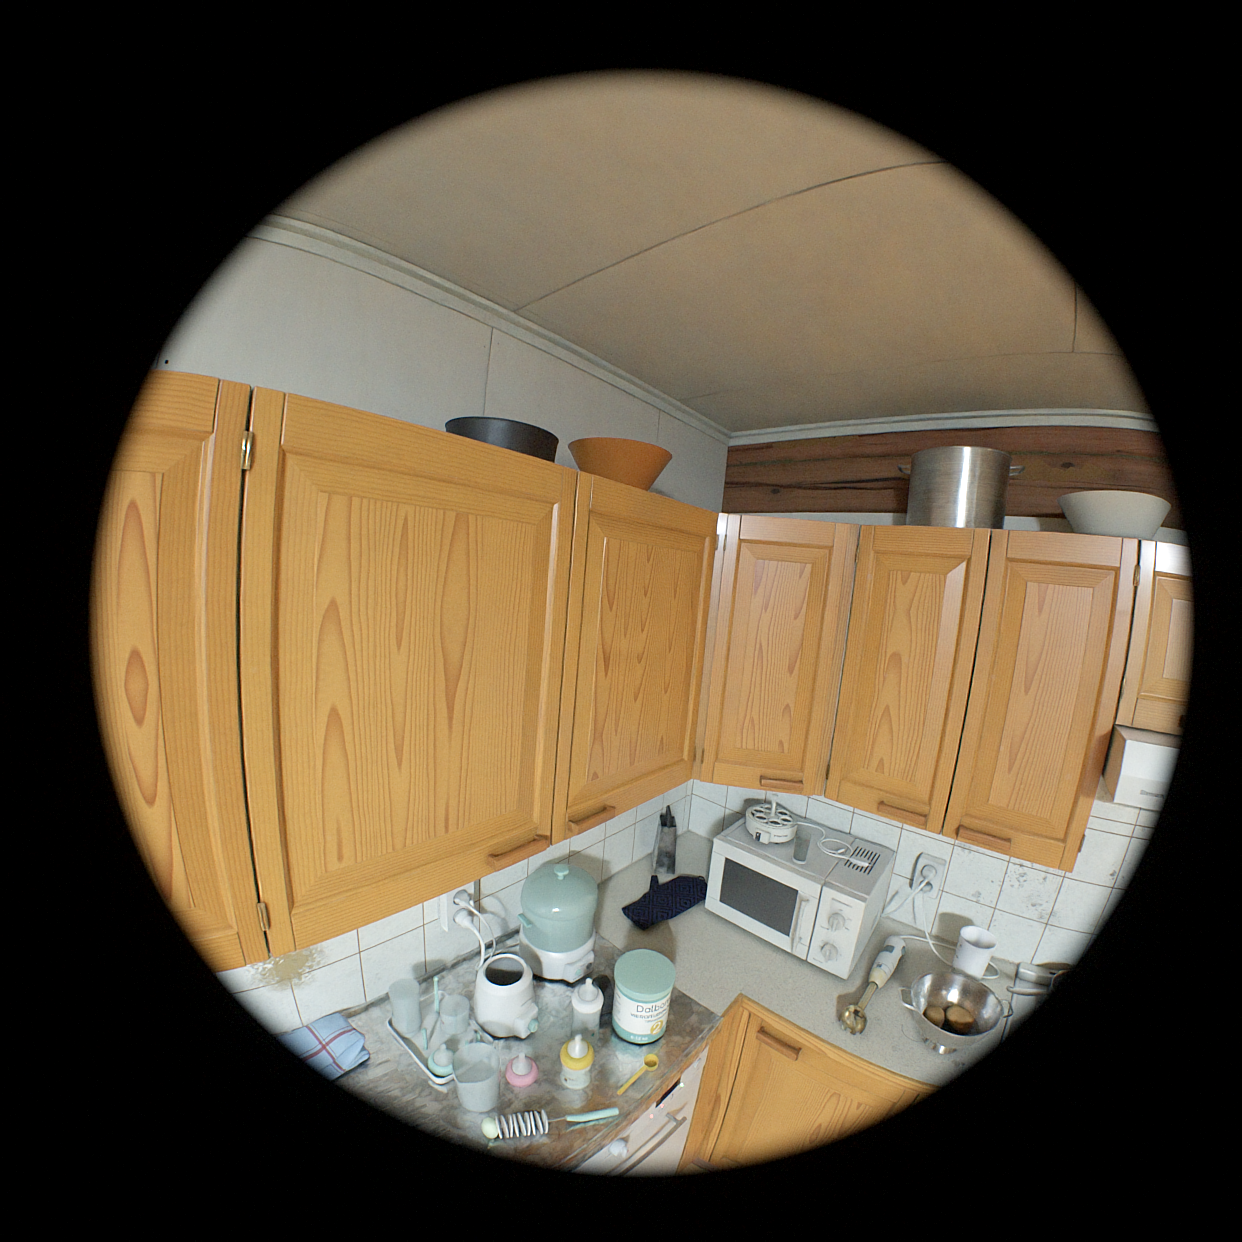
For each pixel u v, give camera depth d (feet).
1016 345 2.831
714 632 4.183
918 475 3.817
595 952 4.002
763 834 4.474
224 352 2.085
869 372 3.667
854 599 3.931
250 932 1.705
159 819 1.437
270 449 1.626
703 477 5.514
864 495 4.833
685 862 5.541
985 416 4.016
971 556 3.365
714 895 4.592
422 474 2.112
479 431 2.625
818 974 3.875
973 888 4.169
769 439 5.451
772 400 4.545
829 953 3.743
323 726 1.908
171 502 1.409
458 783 2.453
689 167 1.841
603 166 1.871
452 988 3.413
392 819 2.189
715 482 5.722
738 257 2.461
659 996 3.062
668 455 3.640
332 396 2.554
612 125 1.623
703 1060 3.362
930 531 3.541
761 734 4.144
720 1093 3.799
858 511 4.922
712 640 4.191
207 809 1.601
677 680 3.901
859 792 3.914
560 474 2.700
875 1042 3.130
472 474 2.287
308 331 2.385
